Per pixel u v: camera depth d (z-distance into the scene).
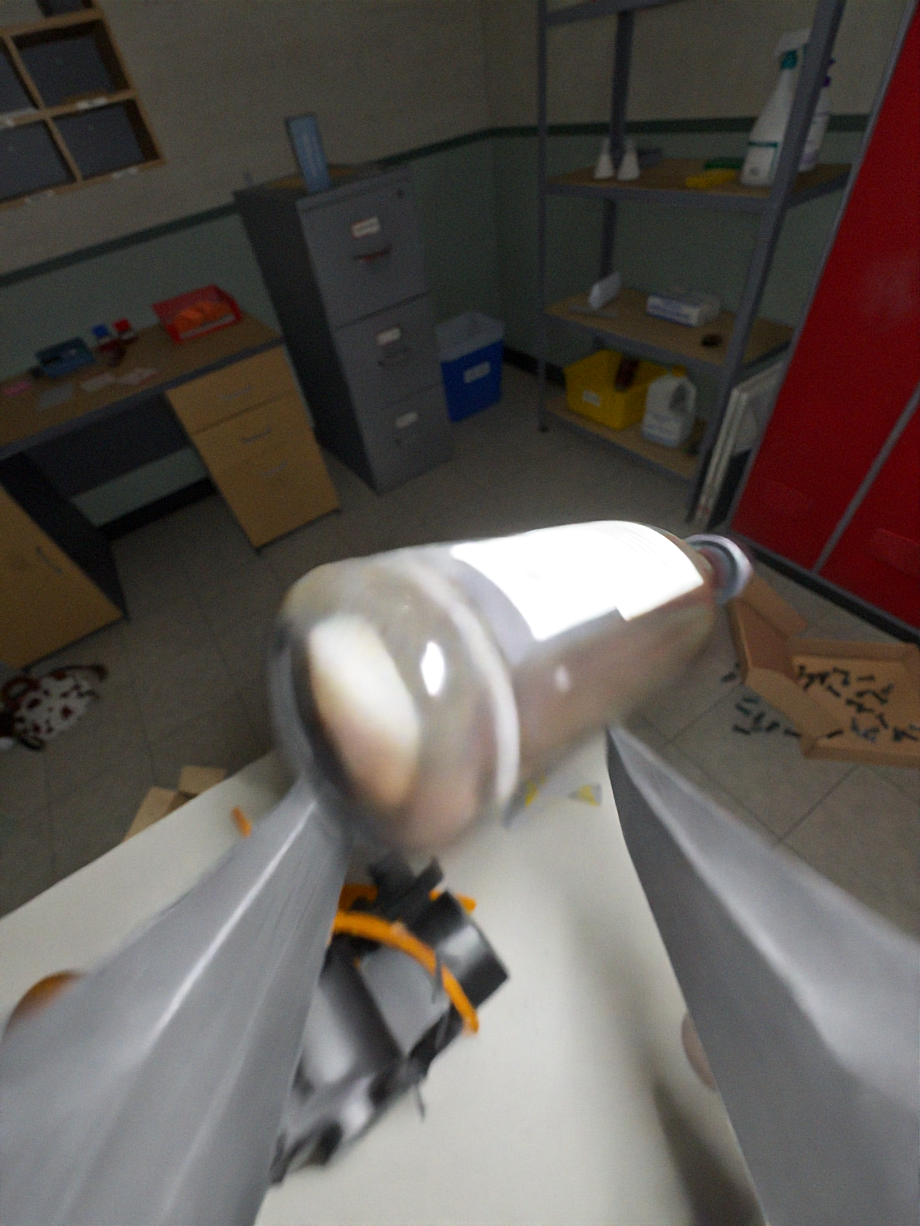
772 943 0.051
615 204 1.827
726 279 1.649
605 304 1.887
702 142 1.501
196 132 1.647
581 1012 0.392
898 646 1.270
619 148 1.709
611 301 1.897
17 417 1.467
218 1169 0.058
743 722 1.276
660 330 1.667
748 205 1.190
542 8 1.343
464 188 2.214
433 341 1.868
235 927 0.063
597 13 1.241
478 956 0.277
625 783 0.086
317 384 2.099
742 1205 0.314
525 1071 0.374
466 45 1.904
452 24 1.842
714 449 1.581
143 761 1.480
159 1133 0.050
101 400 1.443
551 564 0.083
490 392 2.496
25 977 0.469
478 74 1.983
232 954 0.062
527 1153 0.346
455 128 2.054
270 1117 0.069
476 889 0.462
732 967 0.058
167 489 2.282
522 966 0.418
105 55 1.373
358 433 1.971
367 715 0.070
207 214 1.790
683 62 1.433
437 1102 0.370
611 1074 0.366
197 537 2.199
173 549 2.169
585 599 0.080
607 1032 0.382
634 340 1.657
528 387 2.631
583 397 2.072
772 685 1.024
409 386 1.924
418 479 2.225
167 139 1.619
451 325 2.421
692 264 1.716
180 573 2.049
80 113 1.436
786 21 1.210
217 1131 0.059
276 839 0.077
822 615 1.446
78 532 1.901
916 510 1.147
